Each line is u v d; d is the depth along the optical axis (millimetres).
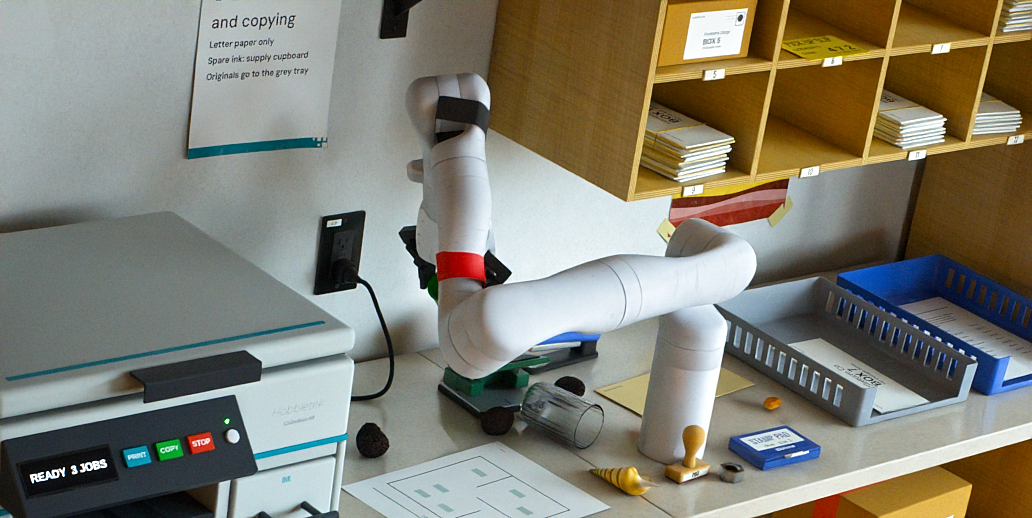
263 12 3207
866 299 3983
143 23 3092
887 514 3864
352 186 3441
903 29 3706
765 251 4112
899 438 3652
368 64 3365
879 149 3720
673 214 3915
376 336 3597
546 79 3433
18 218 3093
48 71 3030
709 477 3429
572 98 3402
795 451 3508
